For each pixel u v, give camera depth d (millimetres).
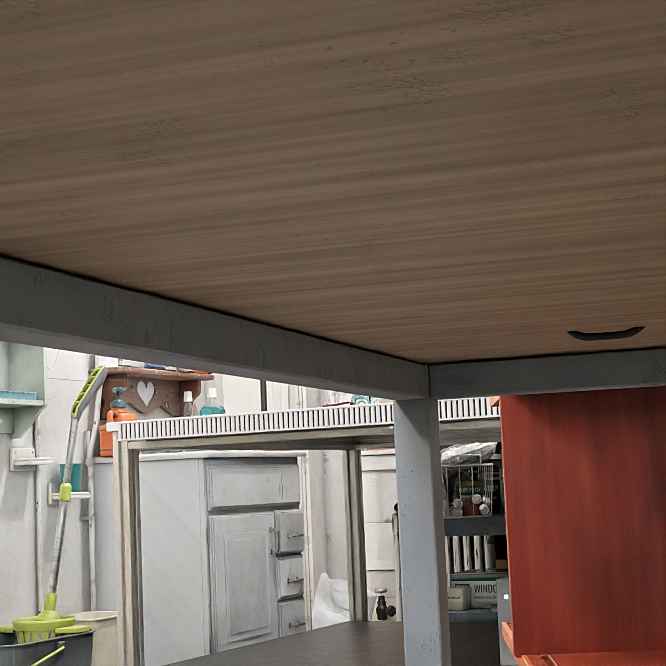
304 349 871
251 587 4486
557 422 1707
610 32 304
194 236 529
